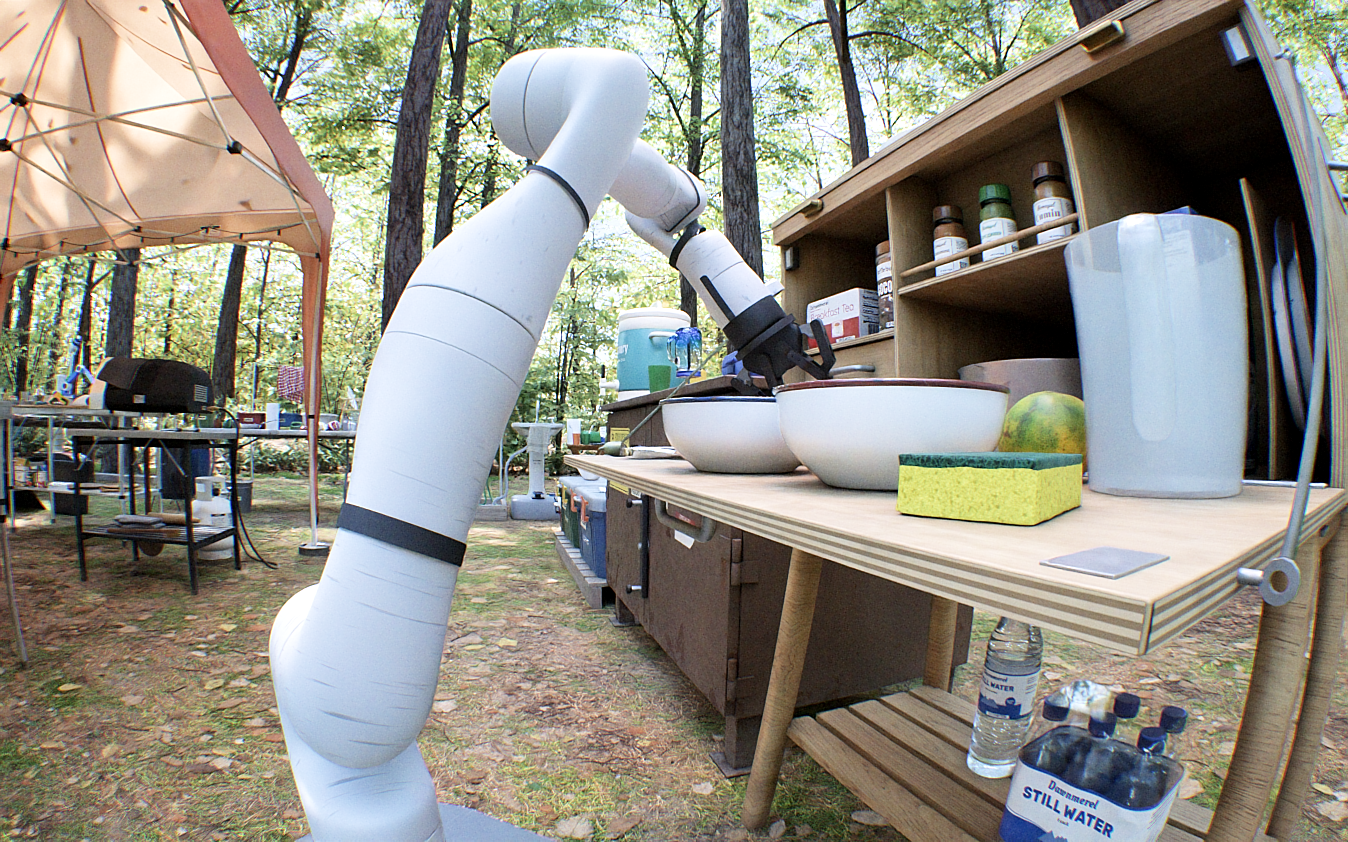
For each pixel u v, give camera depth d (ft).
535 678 5.307
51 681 2.772
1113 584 0.303
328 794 0.851
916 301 2.251
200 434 6.447
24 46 3.632
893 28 44.223
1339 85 32.069
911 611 4.127
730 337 2.255
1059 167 1.548
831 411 0.981
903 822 1.988
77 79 4.970
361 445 0.900
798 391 1.041
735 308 2.175
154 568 6.895
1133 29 0.977
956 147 1.802
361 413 0.938
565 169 1.095
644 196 1.836
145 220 8.349
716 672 3.798
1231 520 0.476
